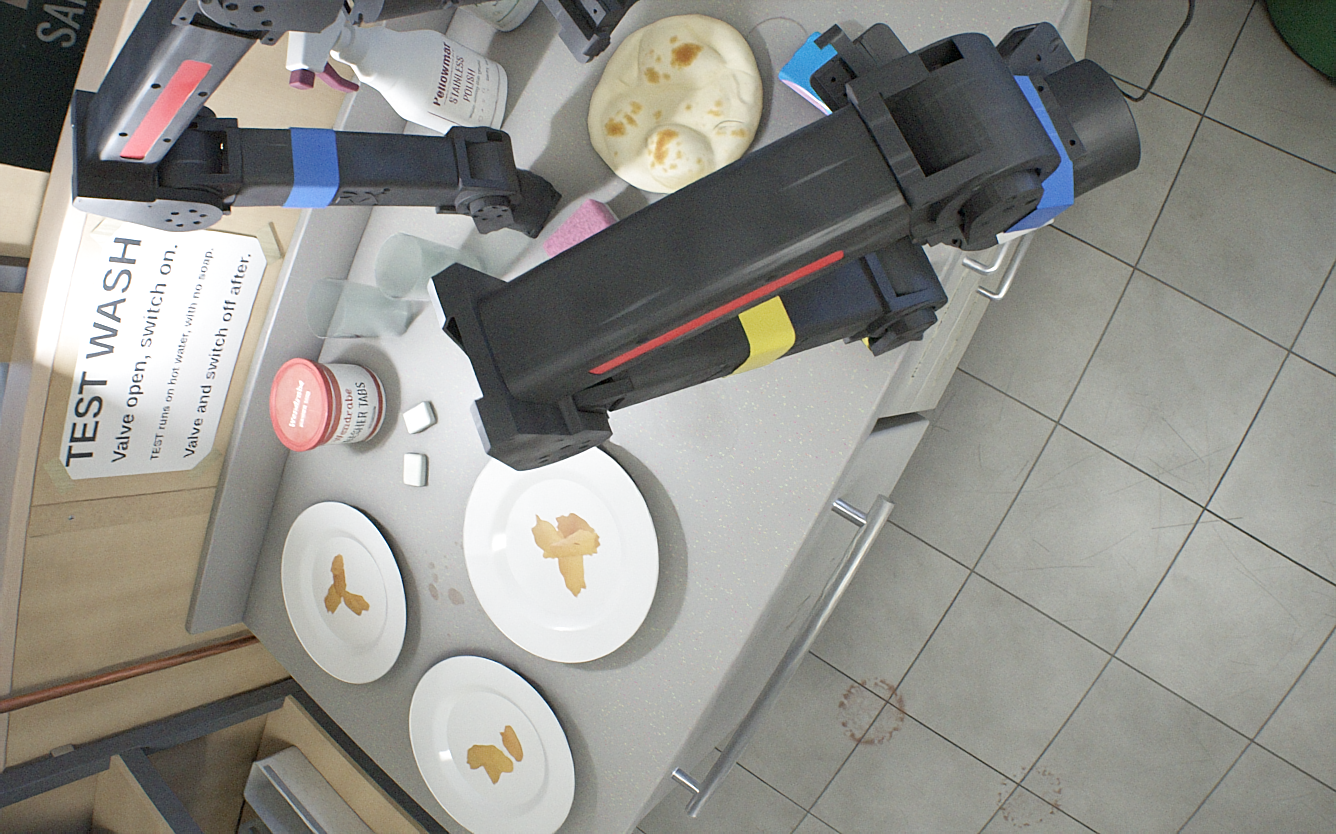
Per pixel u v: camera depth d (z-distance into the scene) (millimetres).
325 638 947
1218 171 1200
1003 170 272
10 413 683
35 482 706
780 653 1236
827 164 299
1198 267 1228
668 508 732
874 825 1536
